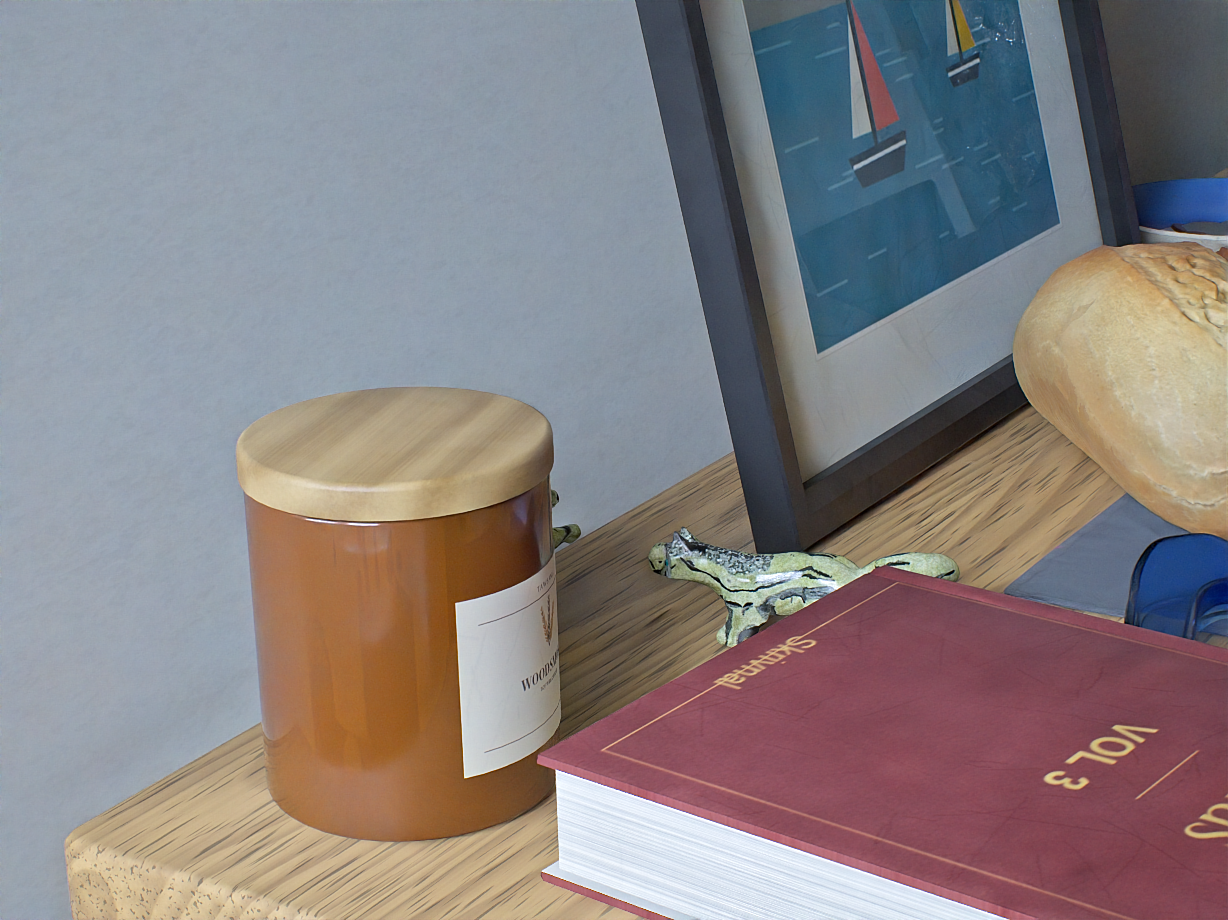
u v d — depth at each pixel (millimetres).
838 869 552
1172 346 780
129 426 677
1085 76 1000
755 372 783
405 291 771
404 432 629
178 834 635
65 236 646
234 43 688
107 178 655
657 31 766
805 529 797
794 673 636
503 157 804
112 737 690
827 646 651
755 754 593
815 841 552
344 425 635
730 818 563
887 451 847
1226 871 534
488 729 621
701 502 851
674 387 917
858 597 682
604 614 762
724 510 843
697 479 873
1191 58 1313
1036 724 604
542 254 831
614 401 883
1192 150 1336
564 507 867
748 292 779
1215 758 584
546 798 648
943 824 557
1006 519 828
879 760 588
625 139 863
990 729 602
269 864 619
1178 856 541
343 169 737
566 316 849
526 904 596
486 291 807
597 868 599
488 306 810
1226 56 1358
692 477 875
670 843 582
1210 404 771
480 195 796
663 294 900
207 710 722
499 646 617
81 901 638
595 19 836
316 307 736
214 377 703
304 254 727
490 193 801
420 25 757
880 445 847
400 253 766
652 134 877
